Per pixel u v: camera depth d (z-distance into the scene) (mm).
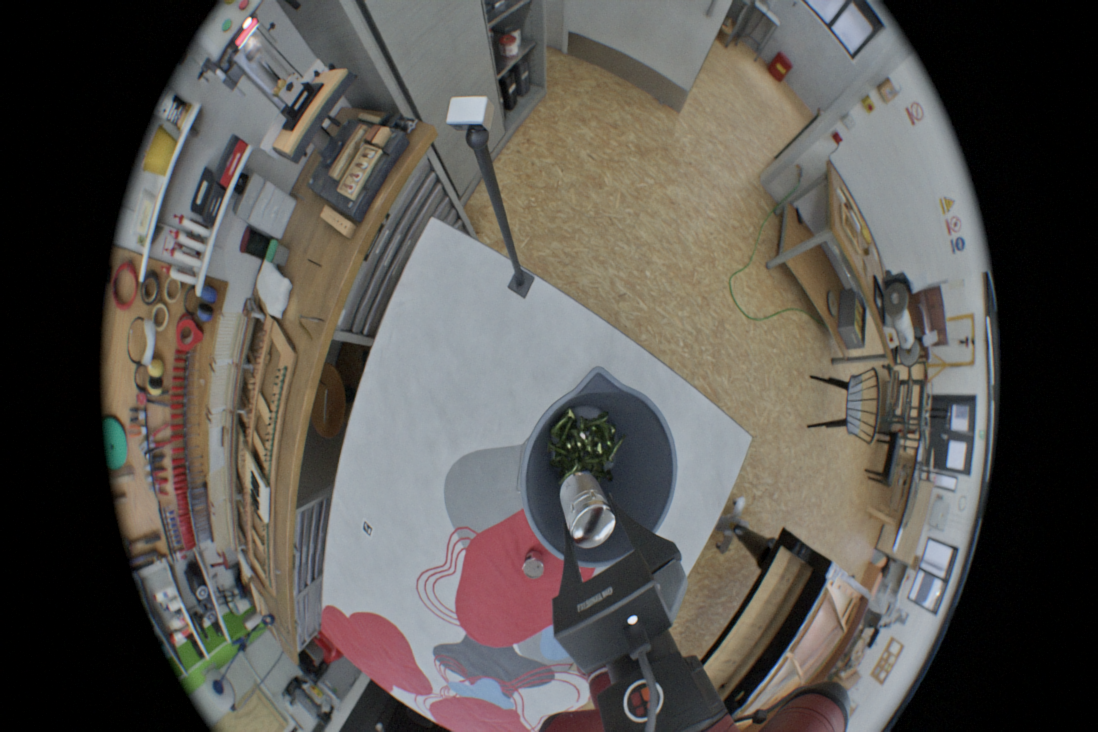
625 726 73
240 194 373
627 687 92
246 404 578
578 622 116
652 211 1577
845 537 1515
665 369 726
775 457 1544
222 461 597
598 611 116
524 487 448
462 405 724
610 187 1580
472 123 196
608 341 728
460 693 698
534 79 1466
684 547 715
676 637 1513
